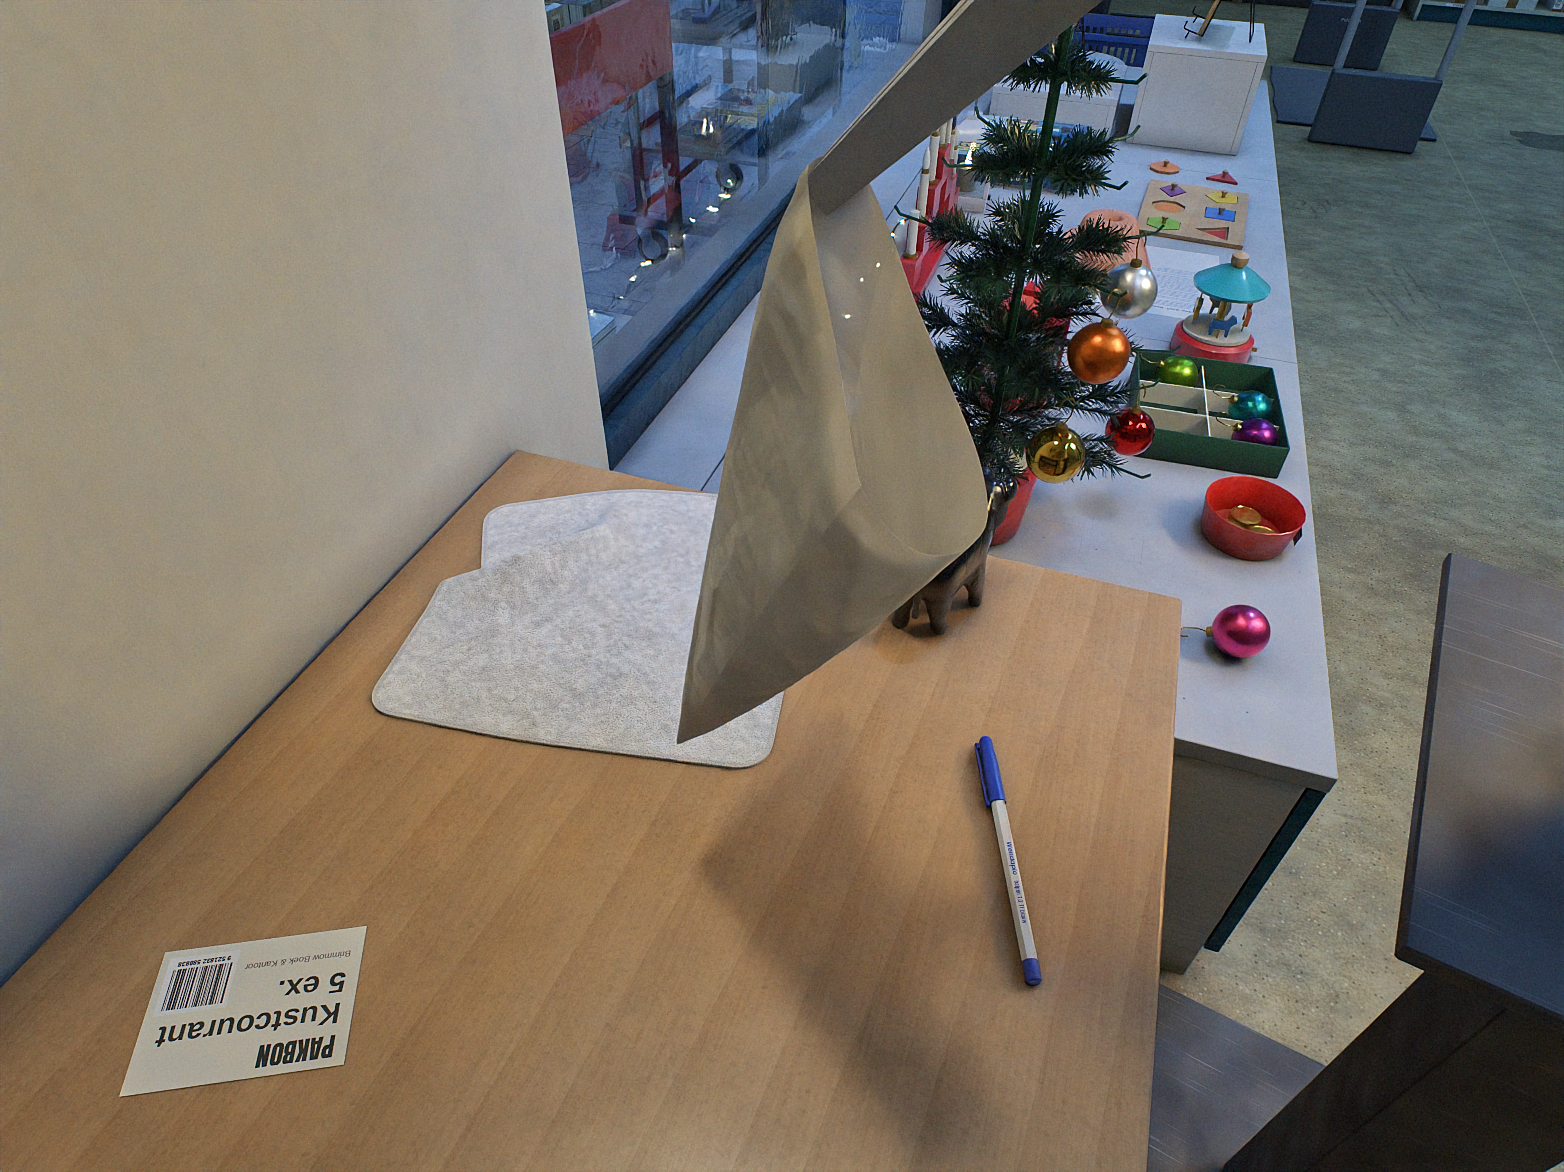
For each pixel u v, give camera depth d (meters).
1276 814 1.003
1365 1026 1.202
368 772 0.564
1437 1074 0.663
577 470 0.788
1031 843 0.532
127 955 0.480
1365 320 2.611
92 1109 0.426
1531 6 5.062
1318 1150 0.810
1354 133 3.638
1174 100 2.236
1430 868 0.481
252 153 0.501
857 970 0.478
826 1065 0.444
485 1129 0.423
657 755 0.572
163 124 0.450
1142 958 0.483
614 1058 0.446
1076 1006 0.465
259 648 0.589
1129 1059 0.447
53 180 0.409
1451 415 2.259
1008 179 0.898
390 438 0.660
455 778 0.562
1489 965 0.443
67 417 0.440
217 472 0.528
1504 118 3.971
